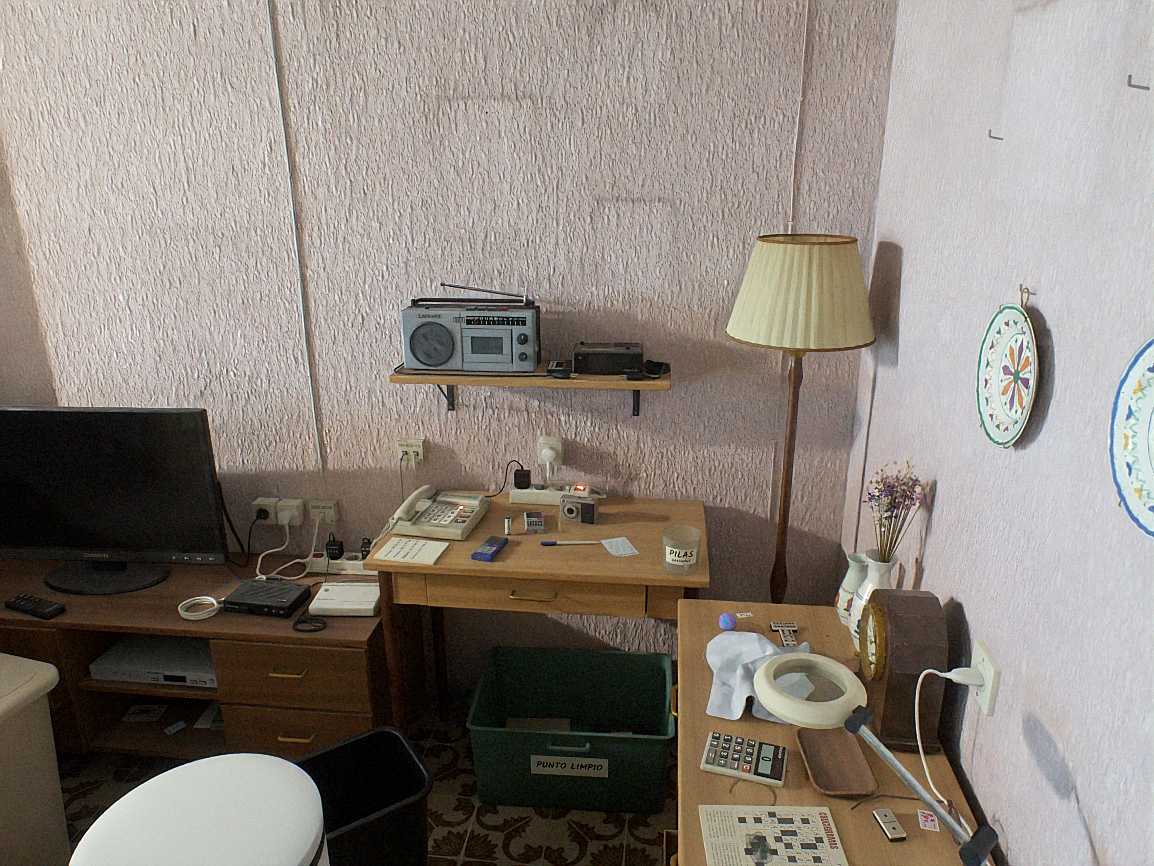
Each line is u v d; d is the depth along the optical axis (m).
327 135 2.046
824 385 2.099
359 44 1.969
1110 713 0.873
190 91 2.051
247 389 2.293
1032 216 1.101
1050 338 1.038
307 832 1.199
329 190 2.089
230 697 2.082
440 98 1.987
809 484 2.188
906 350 1.669
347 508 2.376
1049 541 1.023
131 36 2.026
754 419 2.149
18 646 2.110
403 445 2.258
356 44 1.970
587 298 2.100
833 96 1.885
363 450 2.311
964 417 1.330
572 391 2.183
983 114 1.289
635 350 1.985
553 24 1.906
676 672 2.421
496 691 2.431
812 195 1.958
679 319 2.089
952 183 1.423
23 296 2.283
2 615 2.104
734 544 2.269
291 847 1.169
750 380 2.118
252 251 2.164
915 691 1.283
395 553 1.911
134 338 2.284
